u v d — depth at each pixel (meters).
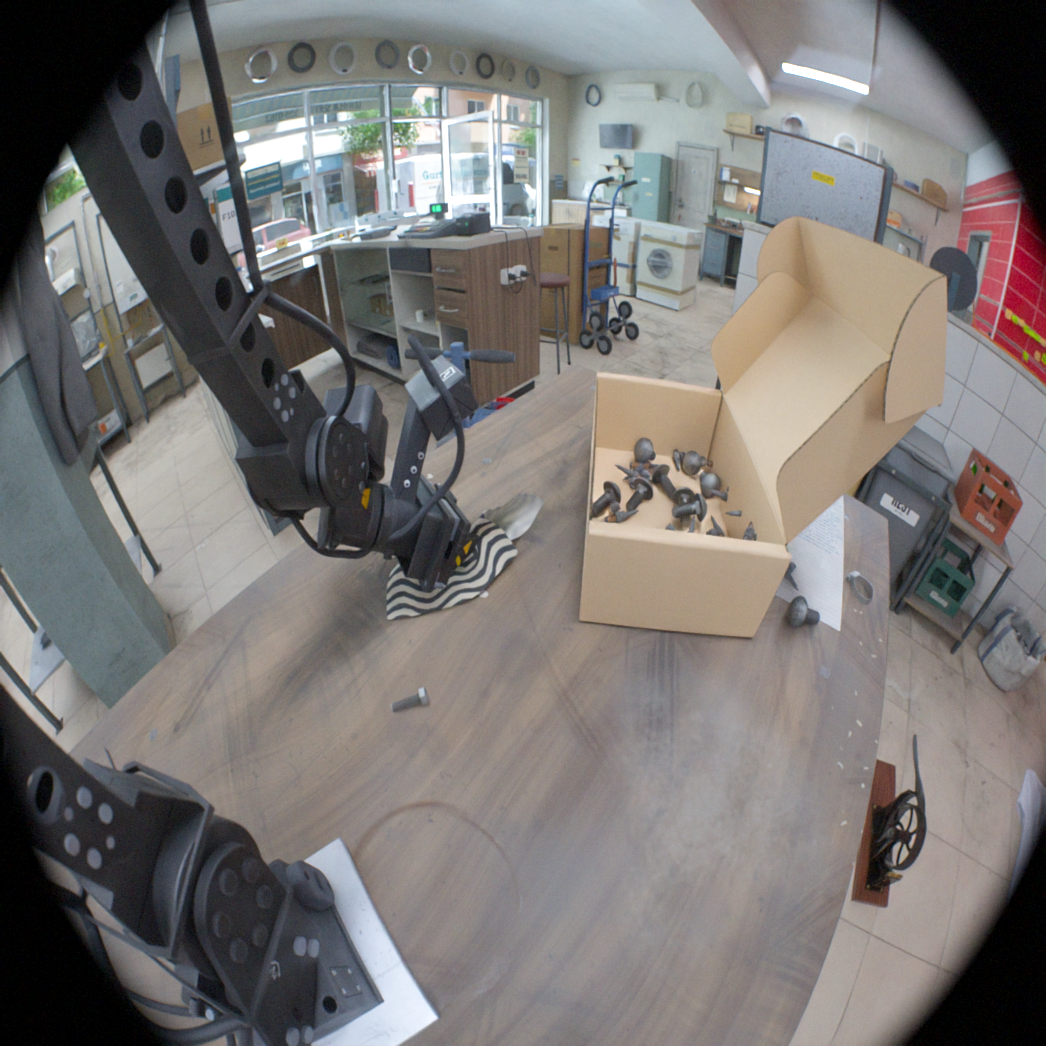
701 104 4.653
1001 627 1.002
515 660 0.383
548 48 4.268
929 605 1.298
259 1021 0.085
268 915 0.121
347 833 0.265
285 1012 0.104
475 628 0.408
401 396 2.739
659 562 0.349
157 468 2.303
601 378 0.558
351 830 0.267
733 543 0.331
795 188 1.354
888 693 1.158
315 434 0.248
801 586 0.434
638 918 0.228
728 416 0.511
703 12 1.930
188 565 1.631
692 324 4.019
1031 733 0.787
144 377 2.886
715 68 3.141
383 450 0.374
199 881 0.091
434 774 0.306
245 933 0.102
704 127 4.860
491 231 2.028
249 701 0.334
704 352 3.419
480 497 0.548
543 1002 0.189
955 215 2.711
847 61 2.084
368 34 2.984
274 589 0.434
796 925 0.200
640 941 0.216
